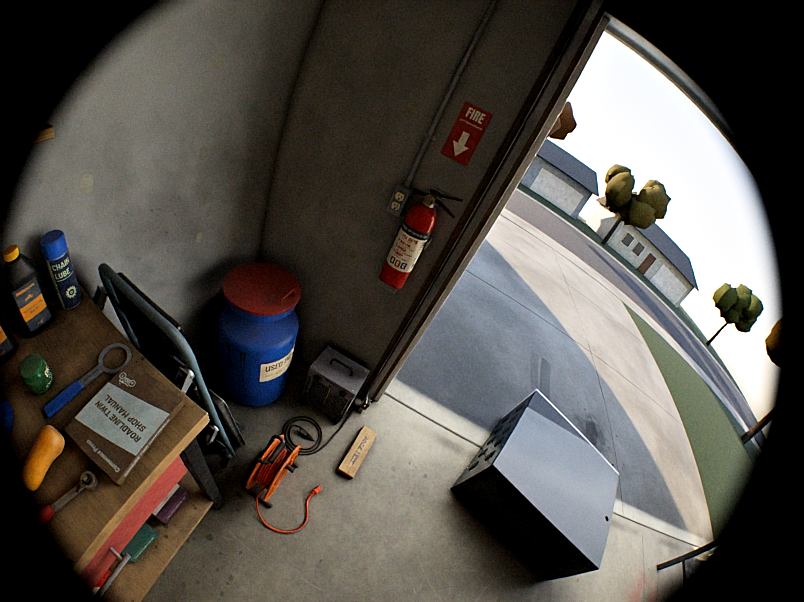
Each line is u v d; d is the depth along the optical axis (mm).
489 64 686
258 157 1022
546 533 1153
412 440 1677
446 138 874
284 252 1389
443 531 1326
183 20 382
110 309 719
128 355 506
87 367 441
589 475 1422
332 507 1243
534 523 1190
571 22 497
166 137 604
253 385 1302
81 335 474
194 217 900
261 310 1035
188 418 491
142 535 644
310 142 1040
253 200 1160
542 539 1178
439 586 1100
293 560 1003
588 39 509
